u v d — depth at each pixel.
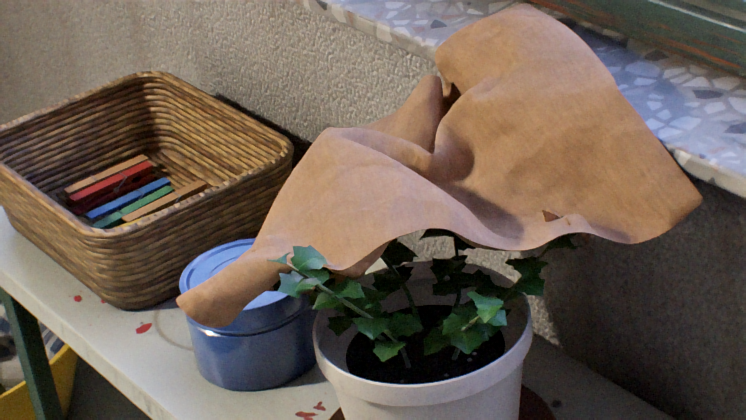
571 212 0.827
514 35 0.889
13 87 1.688
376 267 1.101
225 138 1.198
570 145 0.828
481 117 0.868
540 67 0.854
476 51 0.907
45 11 1.523
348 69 1.097
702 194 0.845
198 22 1.260
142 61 1.381
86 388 1.632
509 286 0.876
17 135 1.210
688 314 0.896
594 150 0.821
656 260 0.900
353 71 1.092
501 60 0.893
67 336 1.091
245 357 0.977
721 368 0.891
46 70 1.586
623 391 0.947
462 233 0.781
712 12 0.859
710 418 0.918
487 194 0.858
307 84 1.154
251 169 1.094
